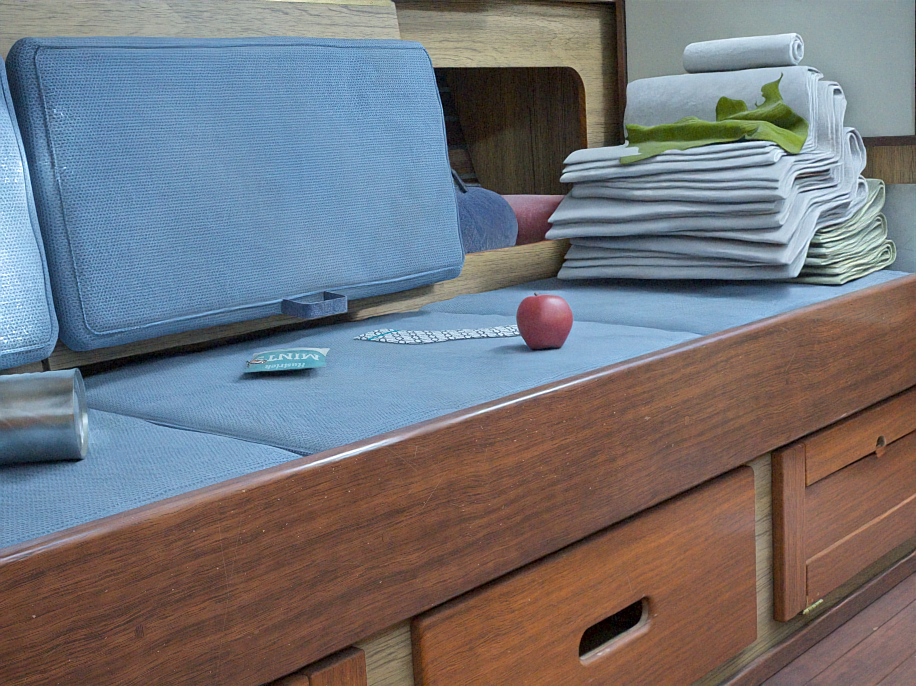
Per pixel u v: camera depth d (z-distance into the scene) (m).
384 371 1.412
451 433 1.092
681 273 1.840
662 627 1.392
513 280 2.169
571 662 1.268
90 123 1.368
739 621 1.521
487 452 1.130
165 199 1.429
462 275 2.071
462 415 1.107
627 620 1.554
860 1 1.985
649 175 1.908
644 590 1.359
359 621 1.025
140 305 1.395
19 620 0.799
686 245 1.838
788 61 1.990
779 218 1.750
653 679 1.386
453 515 1.102
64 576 0.821
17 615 0.798
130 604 0.860
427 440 1.070
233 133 1.506
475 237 2.163
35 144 1.342
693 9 2.181
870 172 2.074
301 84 1.588
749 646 1.580
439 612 1.120
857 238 1.947
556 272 2.257
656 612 1.383
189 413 1.272
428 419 1.098
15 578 0.795
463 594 1.158
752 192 1.774
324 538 0.990
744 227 1.777
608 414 1.266
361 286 1.652
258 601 0.944
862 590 1.795
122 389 1.396
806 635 1.670
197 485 0.999
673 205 1.859
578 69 2.263
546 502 1.200
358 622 1.024
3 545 0.878
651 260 1.883
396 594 1.055
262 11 1.650
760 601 1.593
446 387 1.298
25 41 1.345
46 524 0.912
